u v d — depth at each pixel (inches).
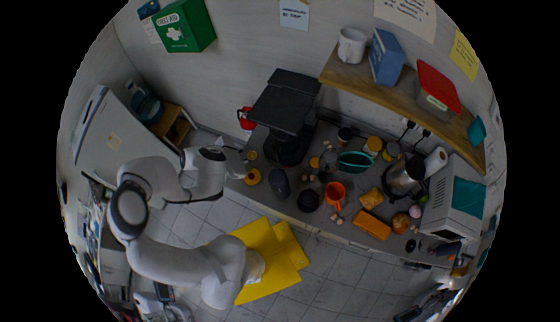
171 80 54.22
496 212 18.84
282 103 27.32
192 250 17.77
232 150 34.34
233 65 37.65
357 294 55.95
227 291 18.17
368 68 19.57
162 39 27.21
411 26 13.44
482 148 14.52
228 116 62.74
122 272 53.70
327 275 60.25
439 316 33.49
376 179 34.92
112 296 36.79
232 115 60.80
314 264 62.20
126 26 26.39
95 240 39.15
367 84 18.69
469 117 16.42
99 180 36.01
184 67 44.45
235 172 32.18
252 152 38.84
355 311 53.11
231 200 72.57
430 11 7.84
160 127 67.68
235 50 32.94
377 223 30.39
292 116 26.43
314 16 20.27
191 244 67.60
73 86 16.18
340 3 16.35
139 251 12.09
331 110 38.01
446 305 21.88
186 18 21.02
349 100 33.35
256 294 30.38
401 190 29.95
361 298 55.02
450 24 6.09
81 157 26.30
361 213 31.33
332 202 31.81
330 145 37.10
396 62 14.89
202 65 41.21
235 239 20.97
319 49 25.87
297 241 65.23
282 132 27.15
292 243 65.07
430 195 30.41
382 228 29.96
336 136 38.60
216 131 80.29
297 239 65.87
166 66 46.63
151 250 13.18
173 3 20.25
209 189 26.07
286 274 31.47
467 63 9.83
